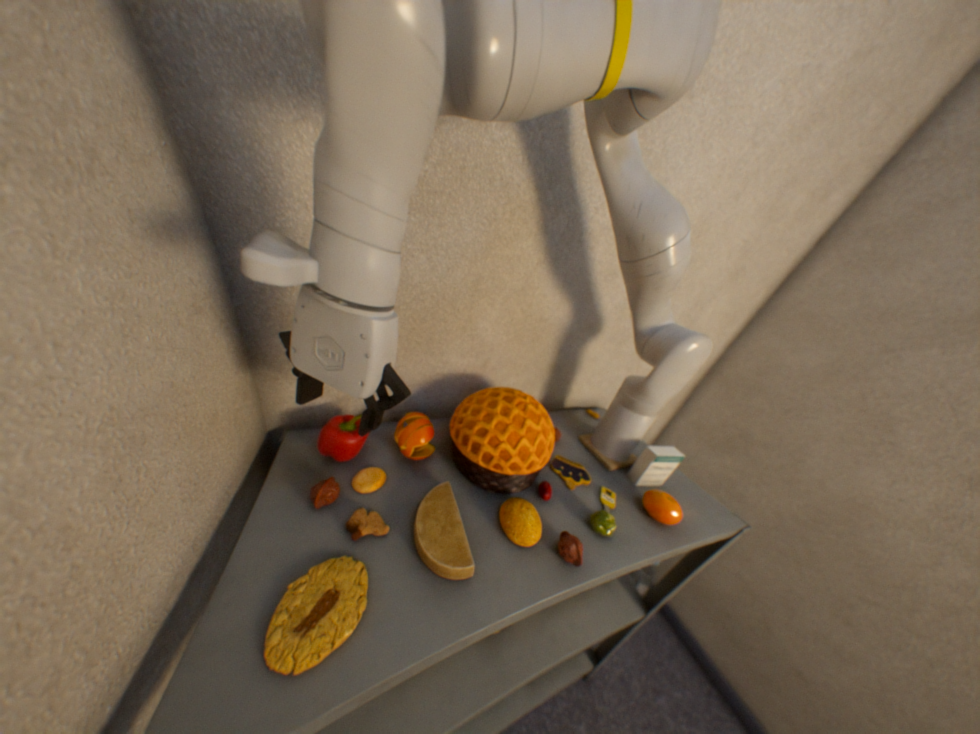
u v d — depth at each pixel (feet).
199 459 1.113
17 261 0.613
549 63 0.759
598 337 2.395
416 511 1.410
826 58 1.823
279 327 1.463
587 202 1.708
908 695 2.458
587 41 0.784
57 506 0.677
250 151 1.134
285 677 0.911
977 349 2.158
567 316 2.134
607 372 2.719
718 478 3.330
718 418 3.309
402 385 0.972
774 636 3.040
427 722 1.738
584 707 3.051
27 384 0.620
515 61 0.710
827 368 2.649
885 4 1.793
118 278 0.801
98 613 0.792
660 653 3.602
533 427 1.538
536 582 1.259
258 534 1.208
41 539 0.656
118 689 0.884
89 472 0.733
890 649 2.494
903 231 2.391
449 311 1.743
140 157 0.908
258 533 1.211
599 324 2.312
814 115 1.996
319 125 1.156
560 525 1.532
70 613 0.728
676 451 1.904
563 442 2.205
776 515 2.944
